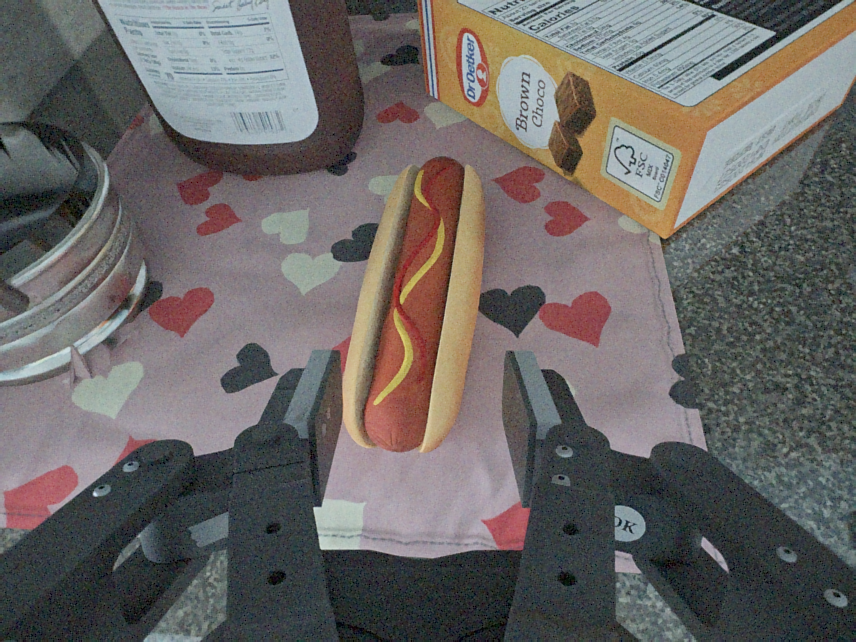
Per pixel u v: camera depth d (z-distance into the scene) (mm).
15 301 205
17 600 75
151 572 103
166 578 102
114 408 234
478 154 316
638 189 260
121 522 88
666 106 226
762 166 291
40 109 390
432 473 205
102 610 86
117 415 232
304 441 116
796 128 287
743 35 254
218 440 221
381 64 385
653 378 221
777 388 214
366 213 294
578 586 71
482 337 240
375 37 409
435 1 302
